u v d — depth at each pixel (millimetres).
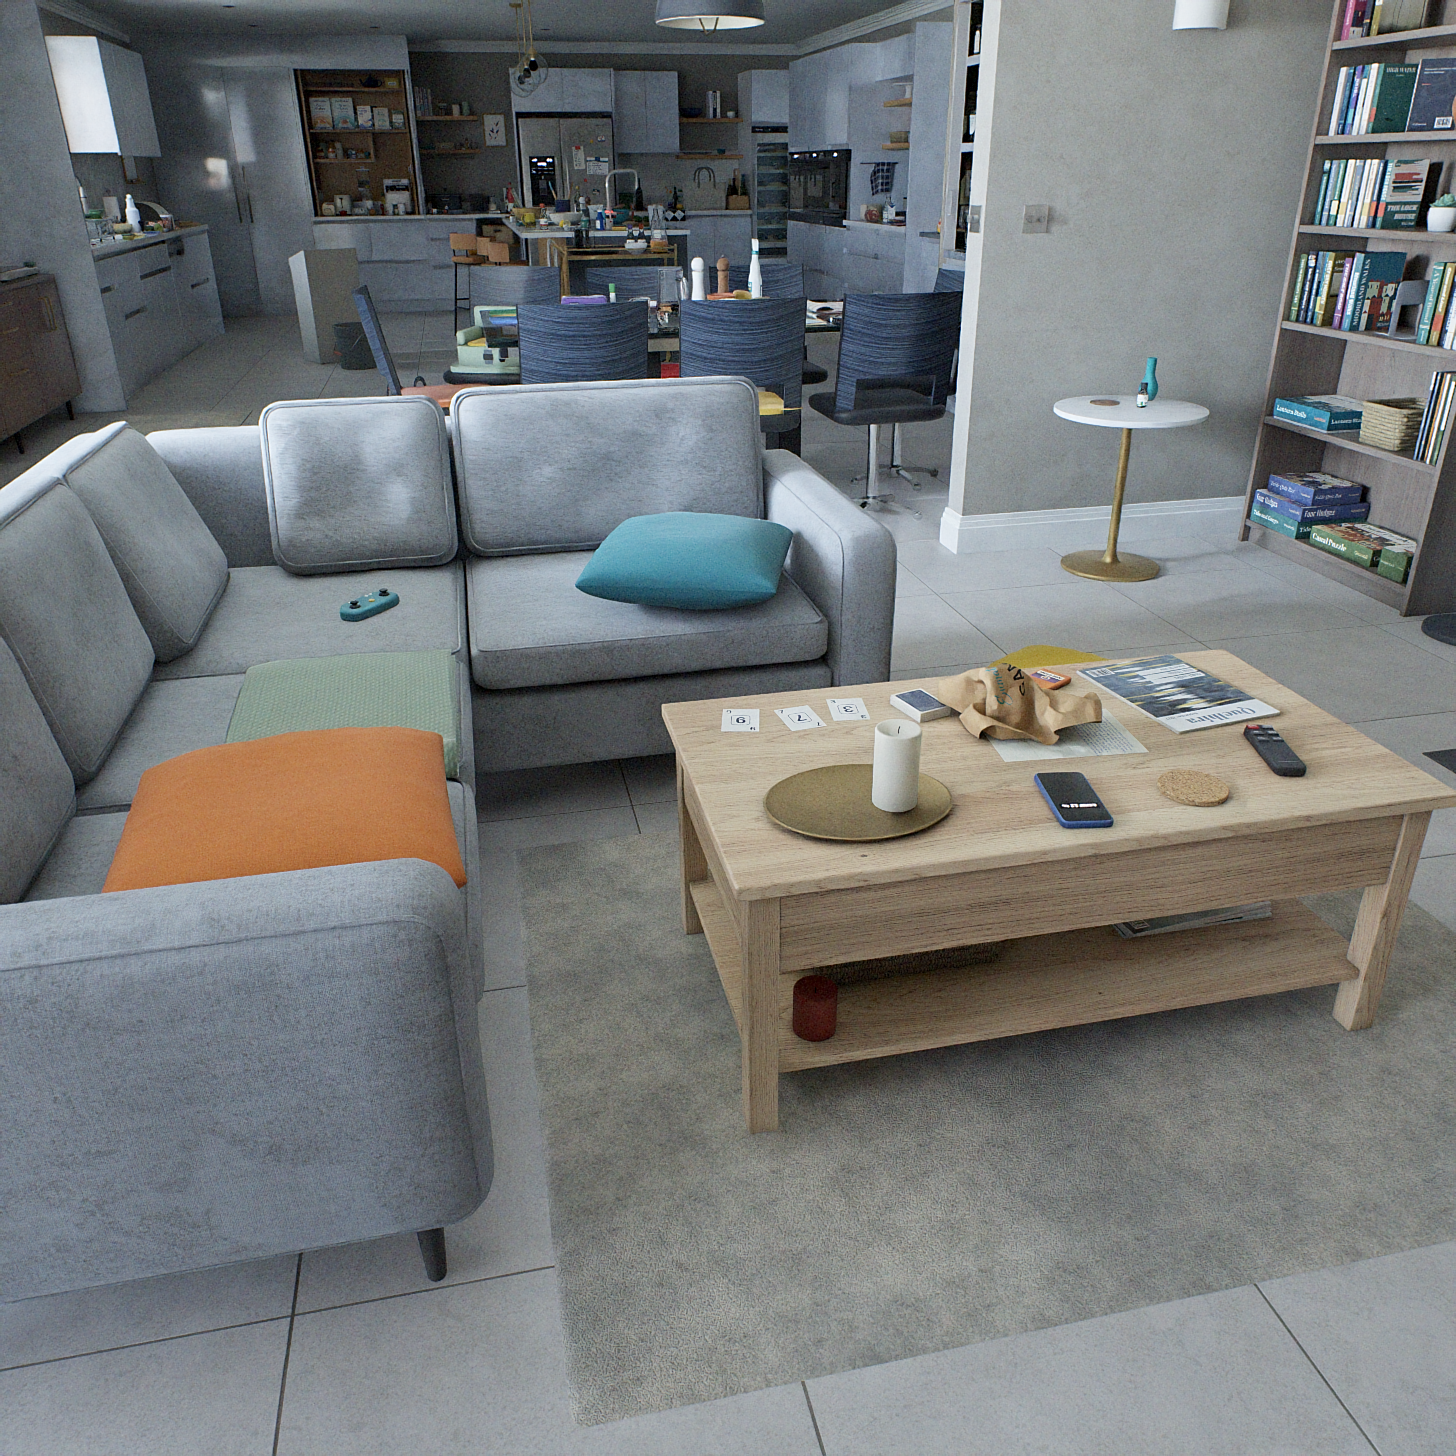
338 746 1595
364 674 2165
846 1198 1632
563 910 2274
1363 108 3735
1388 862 1798
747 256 12527
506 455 2794
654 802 2670
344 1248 1570
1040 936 1984
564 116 12136
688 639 2452
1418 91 3533
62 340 6671
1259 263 4153
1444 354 3458
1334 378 4265
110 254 7448
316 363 8865
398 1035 1273
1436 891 2315
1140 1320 1461
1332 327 3940
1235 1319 1461
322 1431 1342
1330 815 1698
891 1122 1761
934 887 1627
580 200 9791
